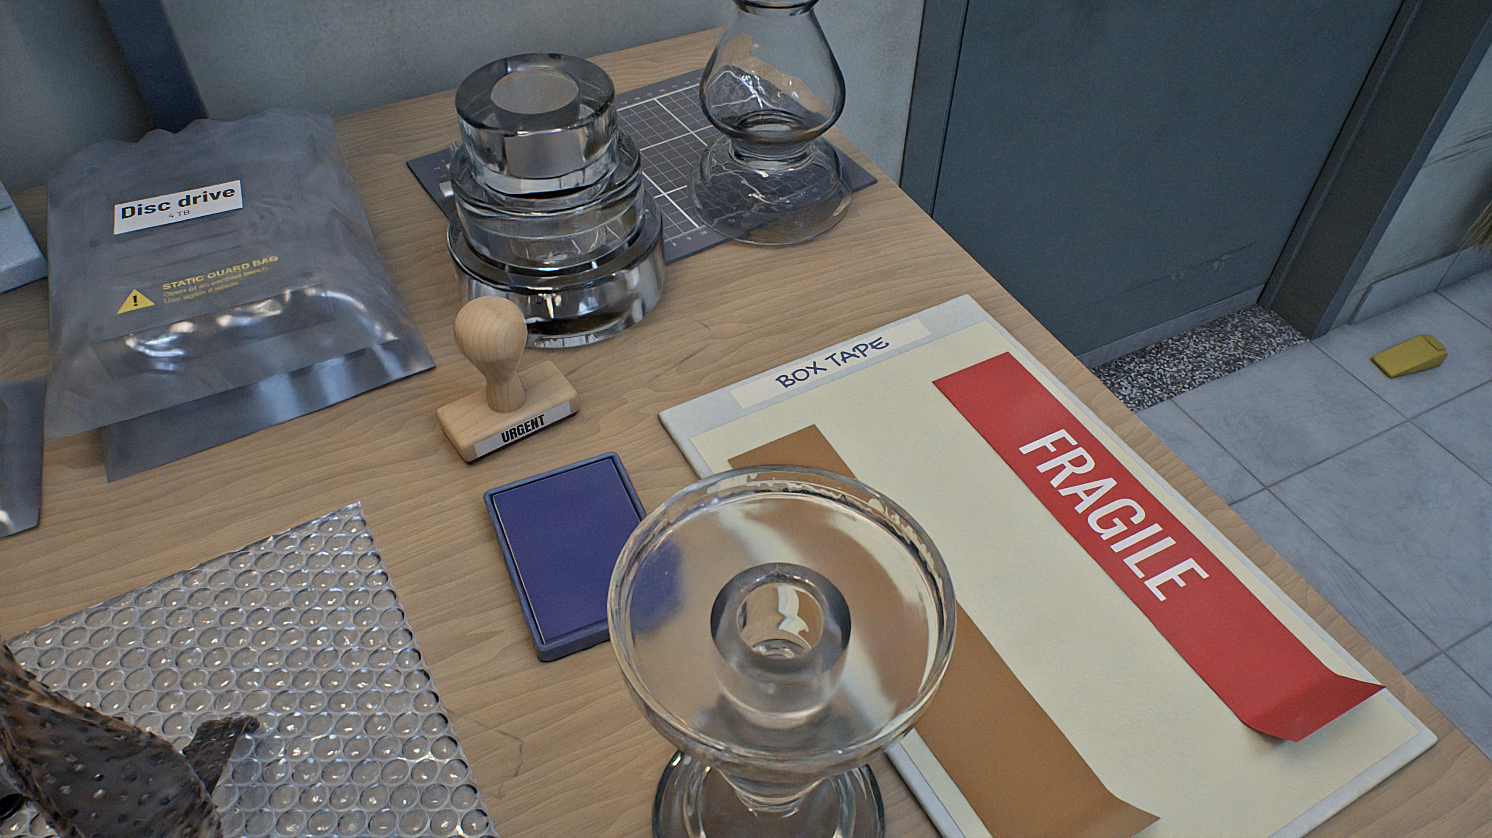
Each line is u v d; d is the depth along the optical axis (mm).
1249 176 1487
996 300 575
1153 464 496
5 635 426
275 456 493
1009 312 569
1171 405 1606
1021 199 1282
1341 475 1514
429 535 463
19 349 541
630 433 506
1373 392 1630
